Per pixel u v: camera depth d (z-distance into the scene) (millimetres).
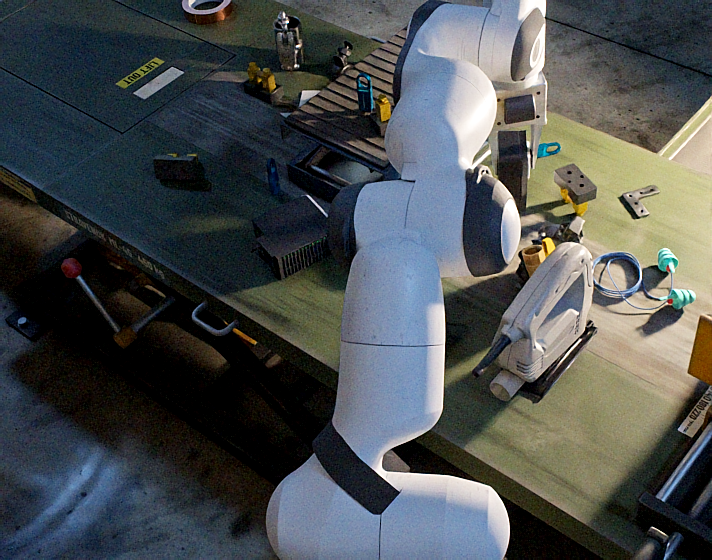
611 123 2792
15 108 2110
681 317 1594
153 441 2200
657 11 3133
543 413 1495
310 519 1091
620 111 2824
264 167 1919
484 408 1509
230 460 2152
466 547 1069
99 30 2284
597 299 1633
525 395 1519
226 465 2144
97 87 2137
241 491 2098
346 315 1104
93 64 2196
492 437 1474
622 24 3101
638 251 1697
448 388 1539
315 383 2059
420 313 1079
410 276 1079
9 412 2285
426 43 1397
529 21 1429
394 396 1073
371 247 1101
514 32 1413
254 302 1689
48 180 1945
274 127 1998
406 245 1096
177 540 2034
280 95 2058
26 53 2246
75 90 2137
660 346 1560
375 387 1076
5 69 2210
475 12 1439
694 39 3021
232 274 1737
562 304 1493
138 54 2208
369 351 1078
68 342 2412
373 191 1183
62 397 2302
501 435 1475
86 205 1887
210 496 2096
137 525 2064
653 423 1468
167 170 1899
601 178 1825
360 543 1081
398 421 1074
